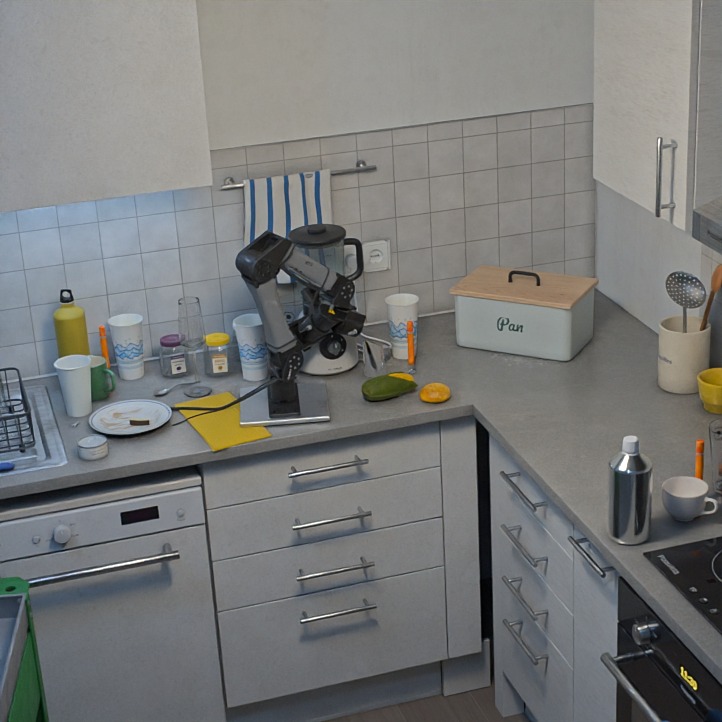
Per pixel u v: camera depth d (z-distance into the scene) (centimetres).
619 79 333.1
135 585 366.5
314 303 373.1
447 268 427.3
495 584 392.9
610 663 299.9
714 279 368.9
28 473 349.8
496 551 387.8
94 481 350.4
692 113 306.0
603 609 324.5
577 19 413.1
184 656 377.8
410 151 411.3
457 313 404.4
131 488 358.0
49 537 354.6
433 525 387.9
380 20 396.4
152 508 360.0
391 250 420.1
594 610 329.5
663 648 288.2
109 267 397.2
